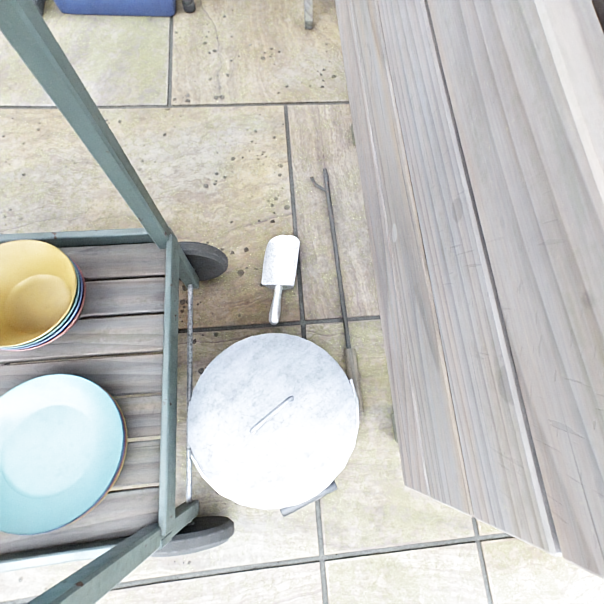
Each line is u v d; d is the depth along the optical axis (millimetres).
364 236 939
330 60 1105
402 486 772
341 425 581
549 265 189
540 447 205
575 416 178
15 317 556
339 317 873
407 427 439
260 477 548
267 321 858
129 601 686
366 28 501
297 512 746
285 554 723
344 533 740
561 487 191
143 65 1054
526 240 205
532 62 192
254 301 870
